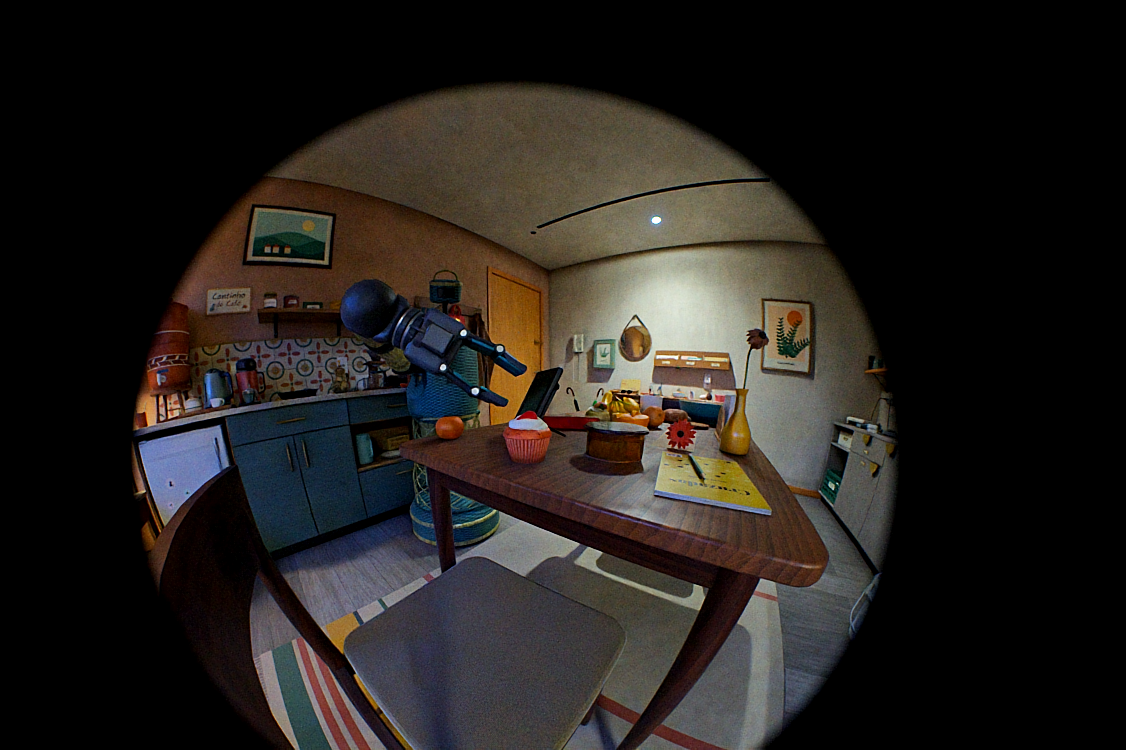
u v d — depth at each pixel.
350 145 0.752
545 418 0.683
